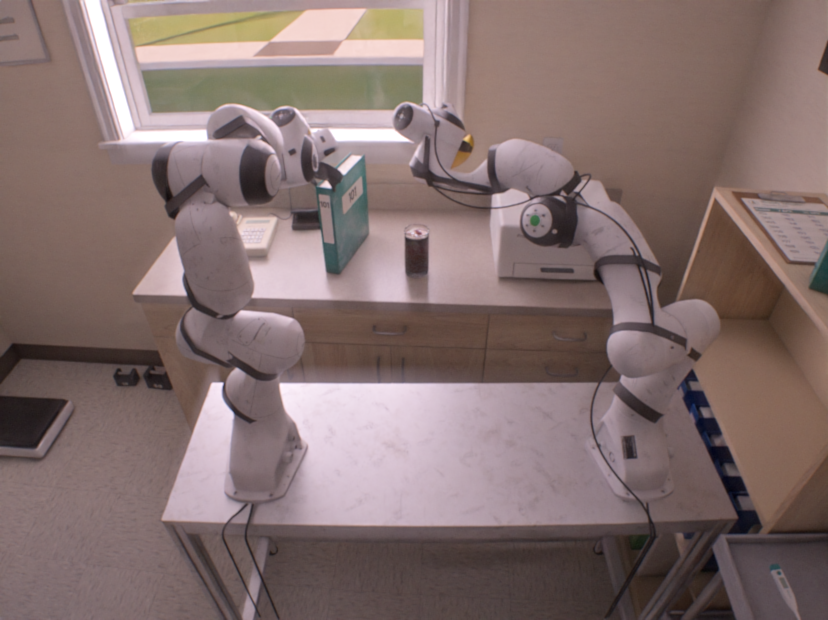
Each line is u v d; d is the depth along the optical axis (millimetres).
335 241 1657
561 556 1928
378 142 1909
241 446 1165
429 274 1726
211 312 953
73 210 2199
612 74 1739
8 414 2350
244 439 1167
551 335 1690
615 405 1182
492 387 1421
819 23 1334
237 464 1157
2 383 2634
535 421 1330
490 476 1210
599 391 1403
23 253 2354
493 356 1760
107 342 2663
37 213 2218
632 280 1041
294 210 1919
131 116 2027
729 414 1276
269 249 1842
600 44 1685
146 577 1874
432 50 1832
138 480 2197
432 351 1764
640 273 1023
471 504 1155
